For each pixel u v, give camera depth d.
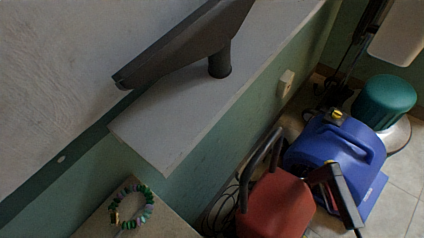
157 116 0.390
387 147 1.262
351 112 1.351
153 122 0.385
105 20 0.300
